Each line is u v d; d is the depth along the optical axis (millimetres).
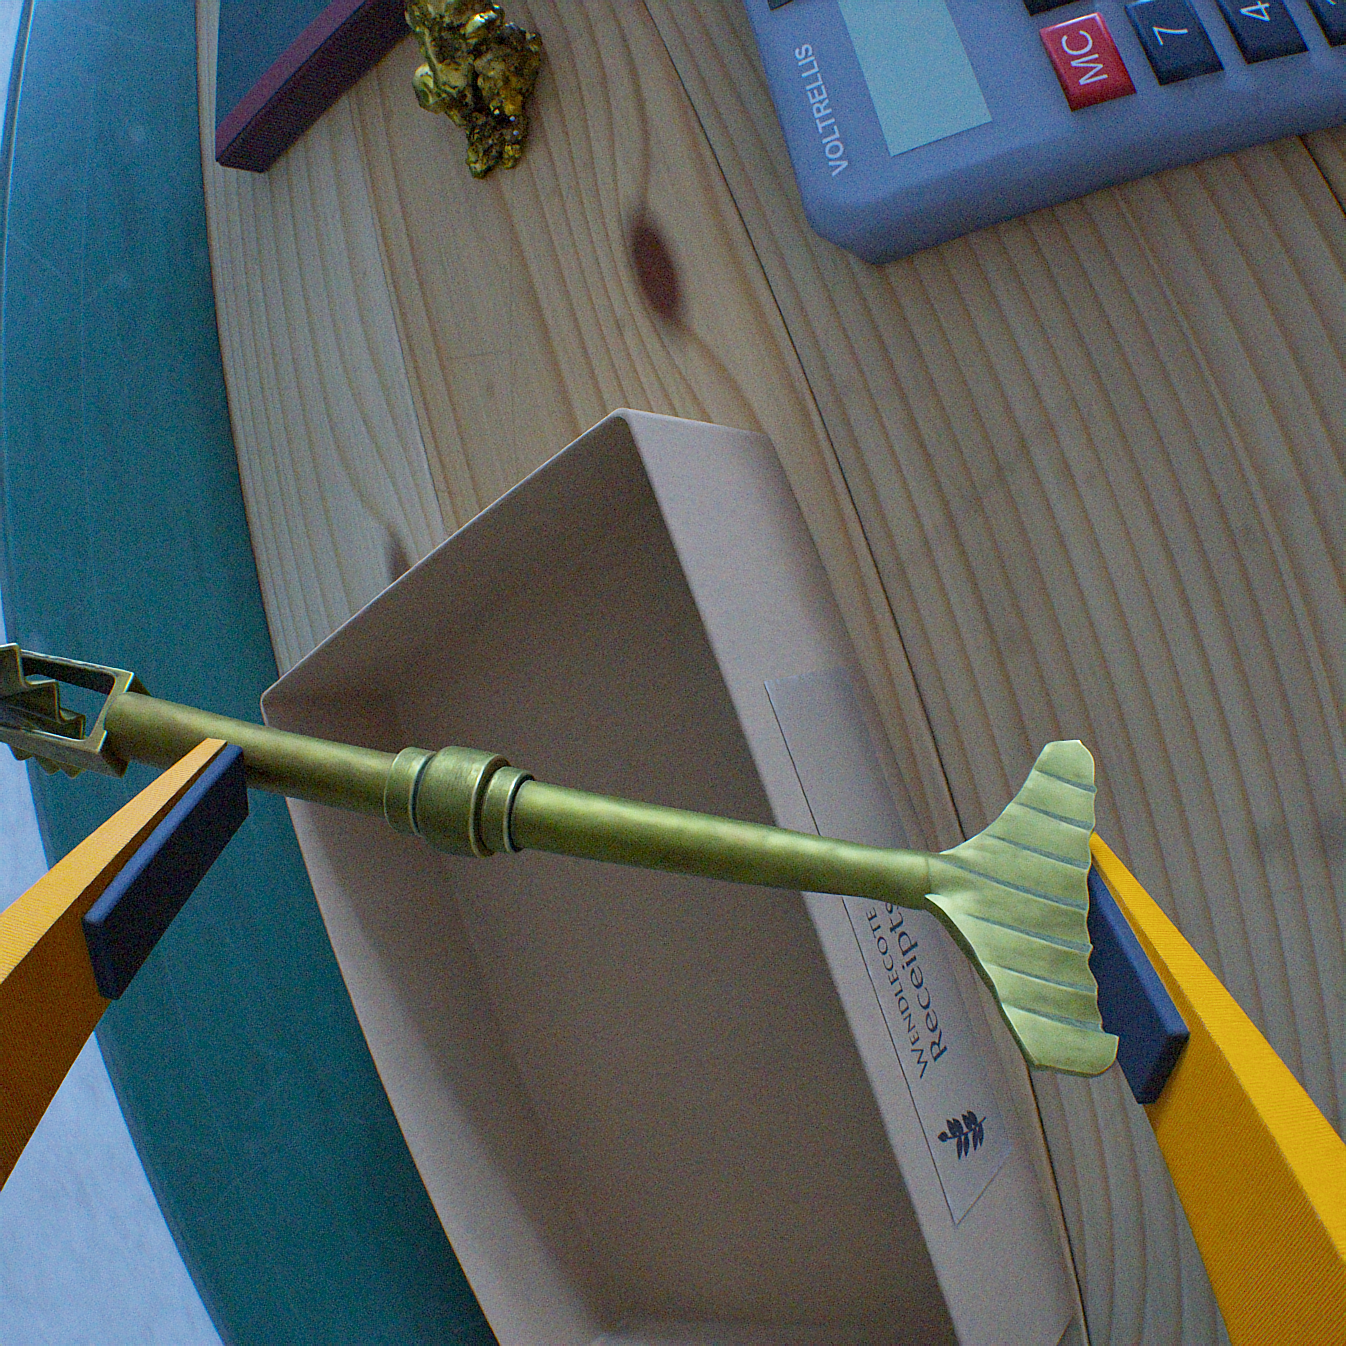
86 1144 229
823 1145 206
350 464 289
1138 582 160
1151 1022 72
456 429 259
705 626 160
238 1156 250
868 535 191
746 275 201
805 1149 209
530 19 233
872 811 176
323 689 260
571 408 234
